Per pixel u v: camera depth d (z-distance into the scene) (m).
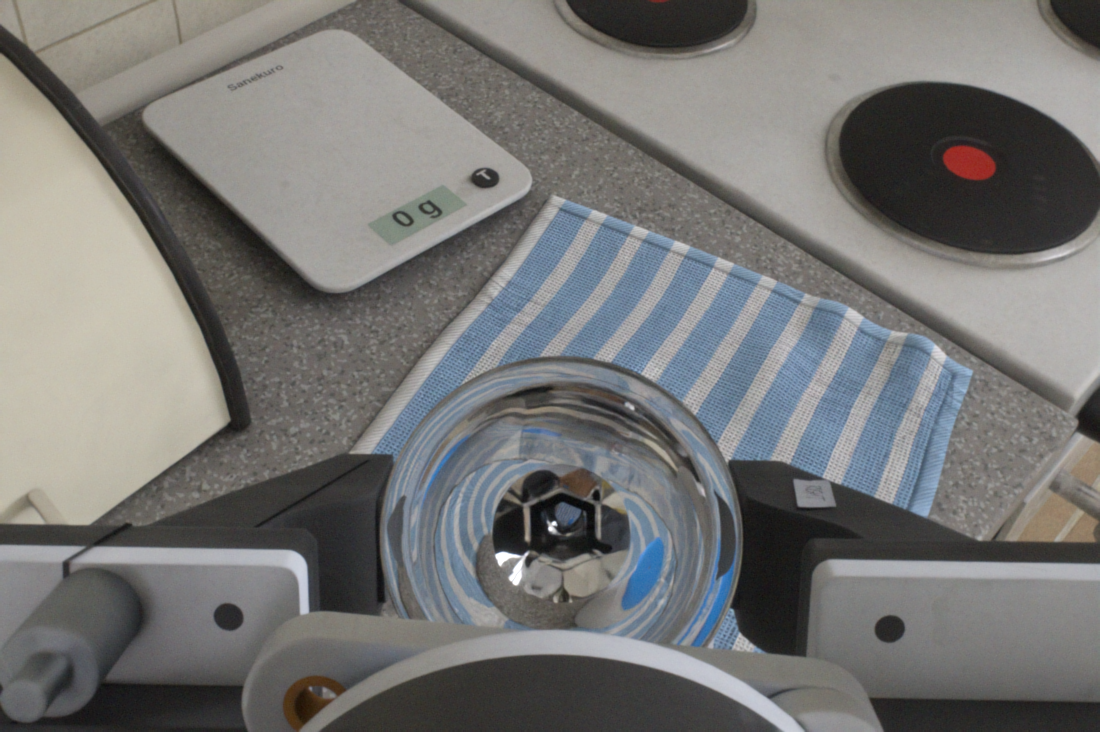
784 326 0.772
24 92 0.610
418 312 0.761
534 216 0.825
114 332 0.611
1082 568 0.126
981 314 0.790
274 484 0.183
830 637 0.126
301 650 0.107
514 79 0.921
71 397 0.600
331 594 0.177
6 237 0.582
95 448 0.618
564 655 0.097
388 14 0.964
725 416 0.721
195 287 0.633
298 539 0.132
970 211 0.842
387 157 0.826
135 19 0.846
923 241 0.825
